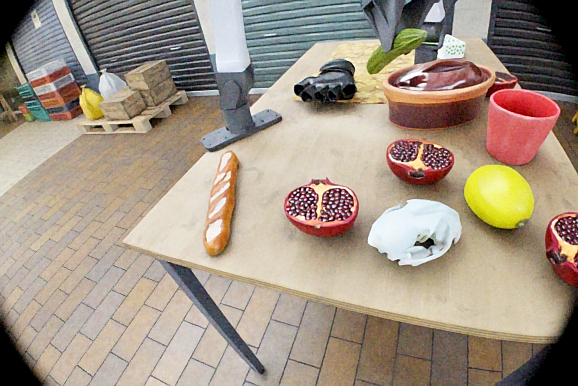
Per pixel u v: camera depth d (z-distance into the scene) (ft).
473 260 0.994
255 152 1.873
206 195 1.591
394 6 1.202
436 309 0.885
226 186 1.488
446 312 0.870
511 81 1.792
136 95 9.298
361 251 1.122
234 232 1.325
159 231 1.420
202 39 9.382
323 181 1.272
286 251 1.186
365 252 1.115
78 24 10.755
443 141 1.613
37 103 12.684
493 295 0.875
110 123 9.494
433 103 1.589
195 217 1.458
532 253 0.956
